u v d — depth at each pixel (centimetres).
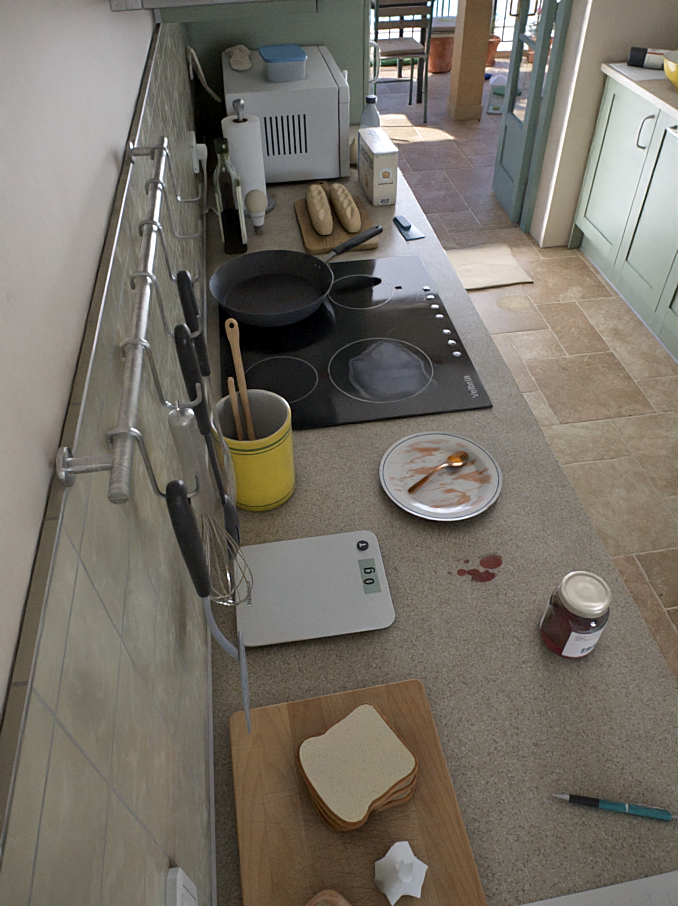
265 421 107.6
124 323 60.7
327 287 148.1
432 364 132.5
